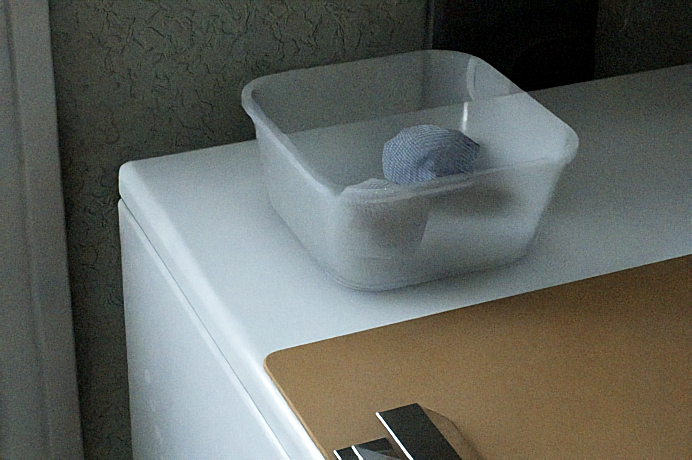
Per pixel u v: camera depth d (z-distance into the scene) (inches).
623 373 21.82
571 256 24.94
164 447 28.11
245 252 24.76
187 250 24.81
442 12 33.17
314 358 21.95
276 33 31.89
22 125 29.71
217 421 24.28
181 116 31.87
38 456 34.05
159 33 30.73
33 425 33.58
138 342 28.48
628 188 27.10
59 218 31.05
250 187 26.74
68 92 30.49
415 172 25.60
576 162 27.95
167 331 26.24
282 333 22.70
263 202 26.27
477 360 22.01
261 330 22.76
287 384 21.36
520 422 20.73
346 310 23.31
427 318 22.96
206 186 26.73
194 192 26.52
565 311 23.24
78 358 33.71
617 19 35.65
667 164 27.98
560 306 23.36
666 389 21.51
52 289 31.79
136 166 27.33
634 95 30.65
